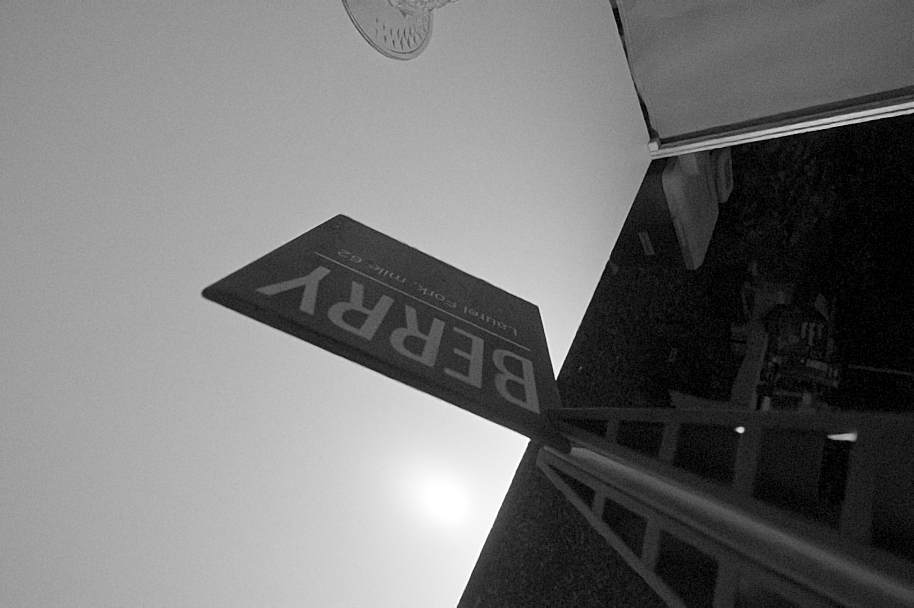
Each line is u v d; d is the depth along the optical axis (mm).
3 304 240
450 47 460
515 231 574
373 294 122
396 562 474
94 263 266
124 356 281
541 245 622
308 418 381
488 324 140
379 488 447
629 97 784
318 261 125
